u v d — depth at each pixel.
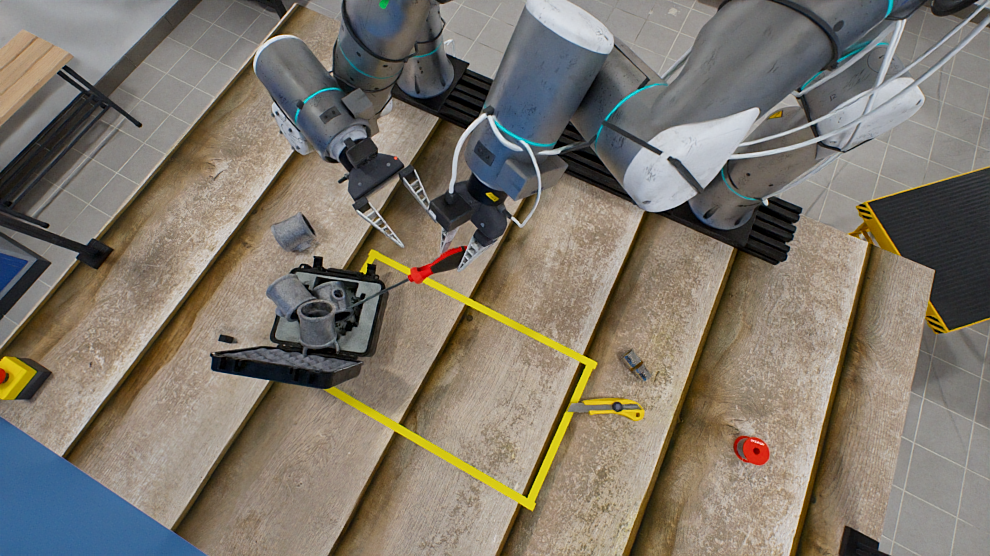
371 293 0.894
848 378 0.900
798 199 2.036
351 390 0.898
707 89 0.358
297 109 0.627
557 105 0.414
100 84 2.187
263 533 0.818
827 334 0.929
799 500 0.830
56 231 2.008
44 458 0.831
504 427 0.874
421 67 0.993
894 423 0.872
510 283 0.969
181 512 0.830
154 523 0.815
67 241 0.915
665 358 0.915
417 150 1.079
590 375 0.905
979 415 1.732
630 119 0.400
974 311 1.221
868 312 0.943
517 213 1.023
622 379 0.902
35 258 1.872
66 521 0.711
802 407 0.883
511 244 0.998
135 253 0.997
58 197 2.063
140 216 1.026
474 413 0.883
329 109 0.621
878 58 0.575
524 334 0.933
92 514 0.756
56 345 0.932
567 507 0.828
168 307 0.956
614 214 1.021
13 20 1.802
